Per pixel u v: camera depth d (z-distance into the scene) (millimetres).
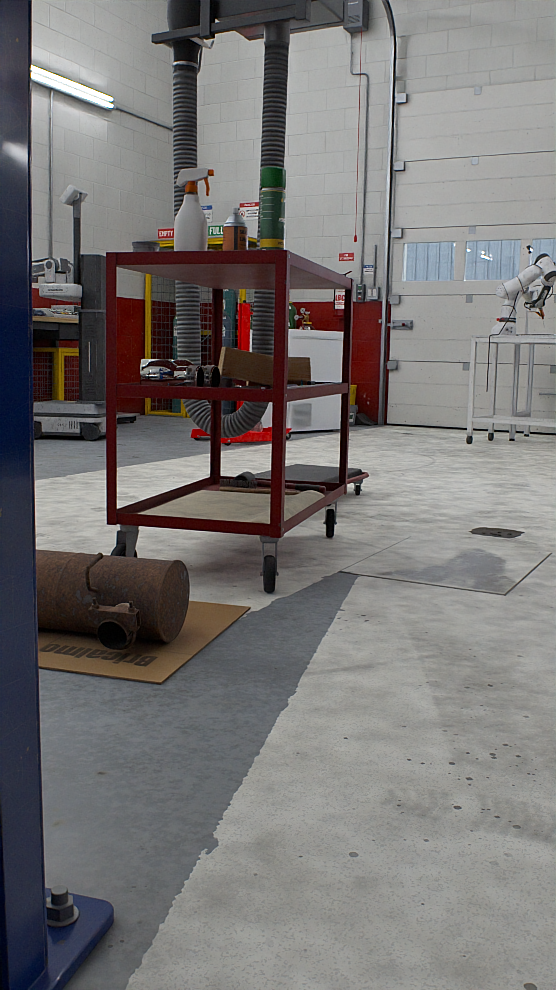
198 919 990
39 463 5066
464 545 3056
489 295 8012
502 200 7856
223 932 968
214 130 9173
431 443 6830
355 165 8512
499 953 939
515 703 1651
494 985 888
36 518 3388
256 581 2517
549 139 7608
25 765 818
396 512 3706
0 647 768
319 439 6945
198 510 2686
